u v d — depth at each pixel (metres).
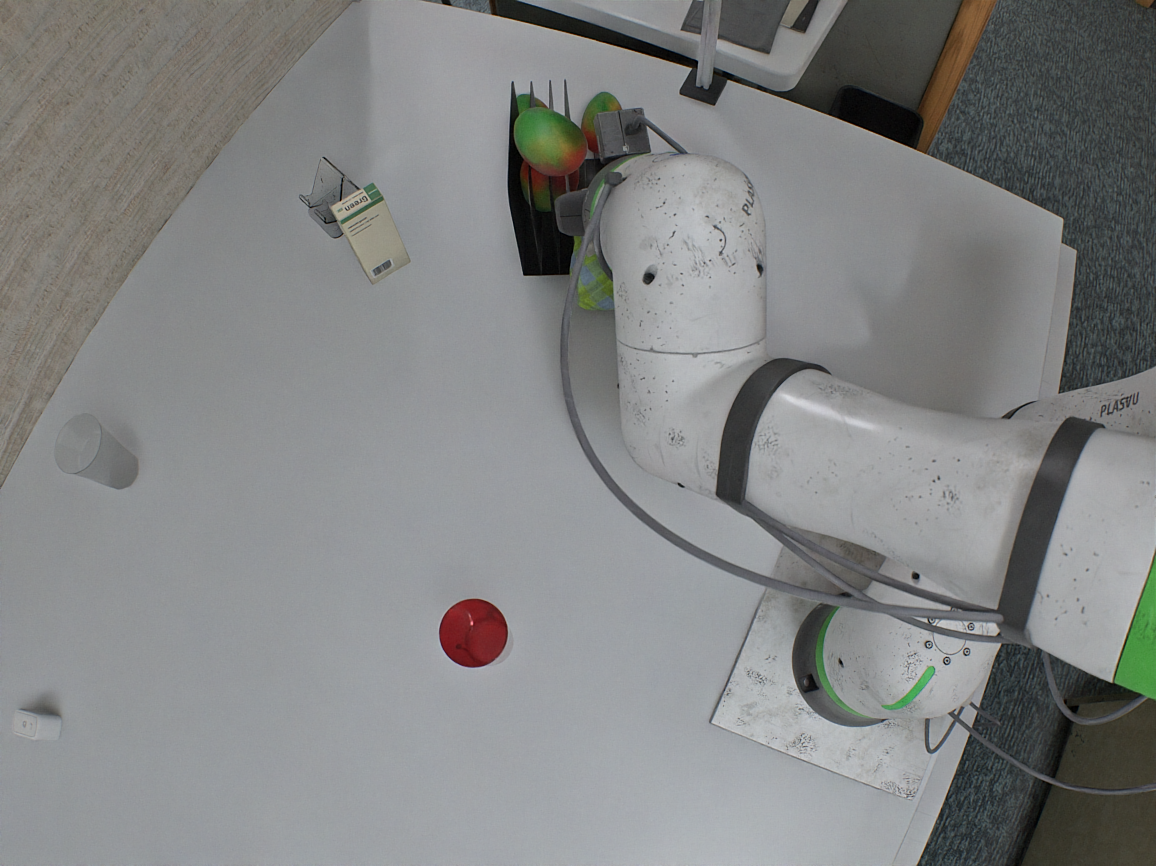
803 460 0.418
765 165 1.052
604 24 1.239
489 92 1.125
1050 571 0.297
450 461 0.907
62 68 0.759
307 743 0.790
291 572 0.864
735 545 0.857
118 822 0.750
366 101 1.133
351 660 0.825
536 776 0.773
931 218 1.012
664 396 0.488
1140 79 2.106
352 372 0.956
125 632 0.840
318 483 0.903
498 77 1.137
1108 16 2.233
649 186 0.448
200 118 1.039
